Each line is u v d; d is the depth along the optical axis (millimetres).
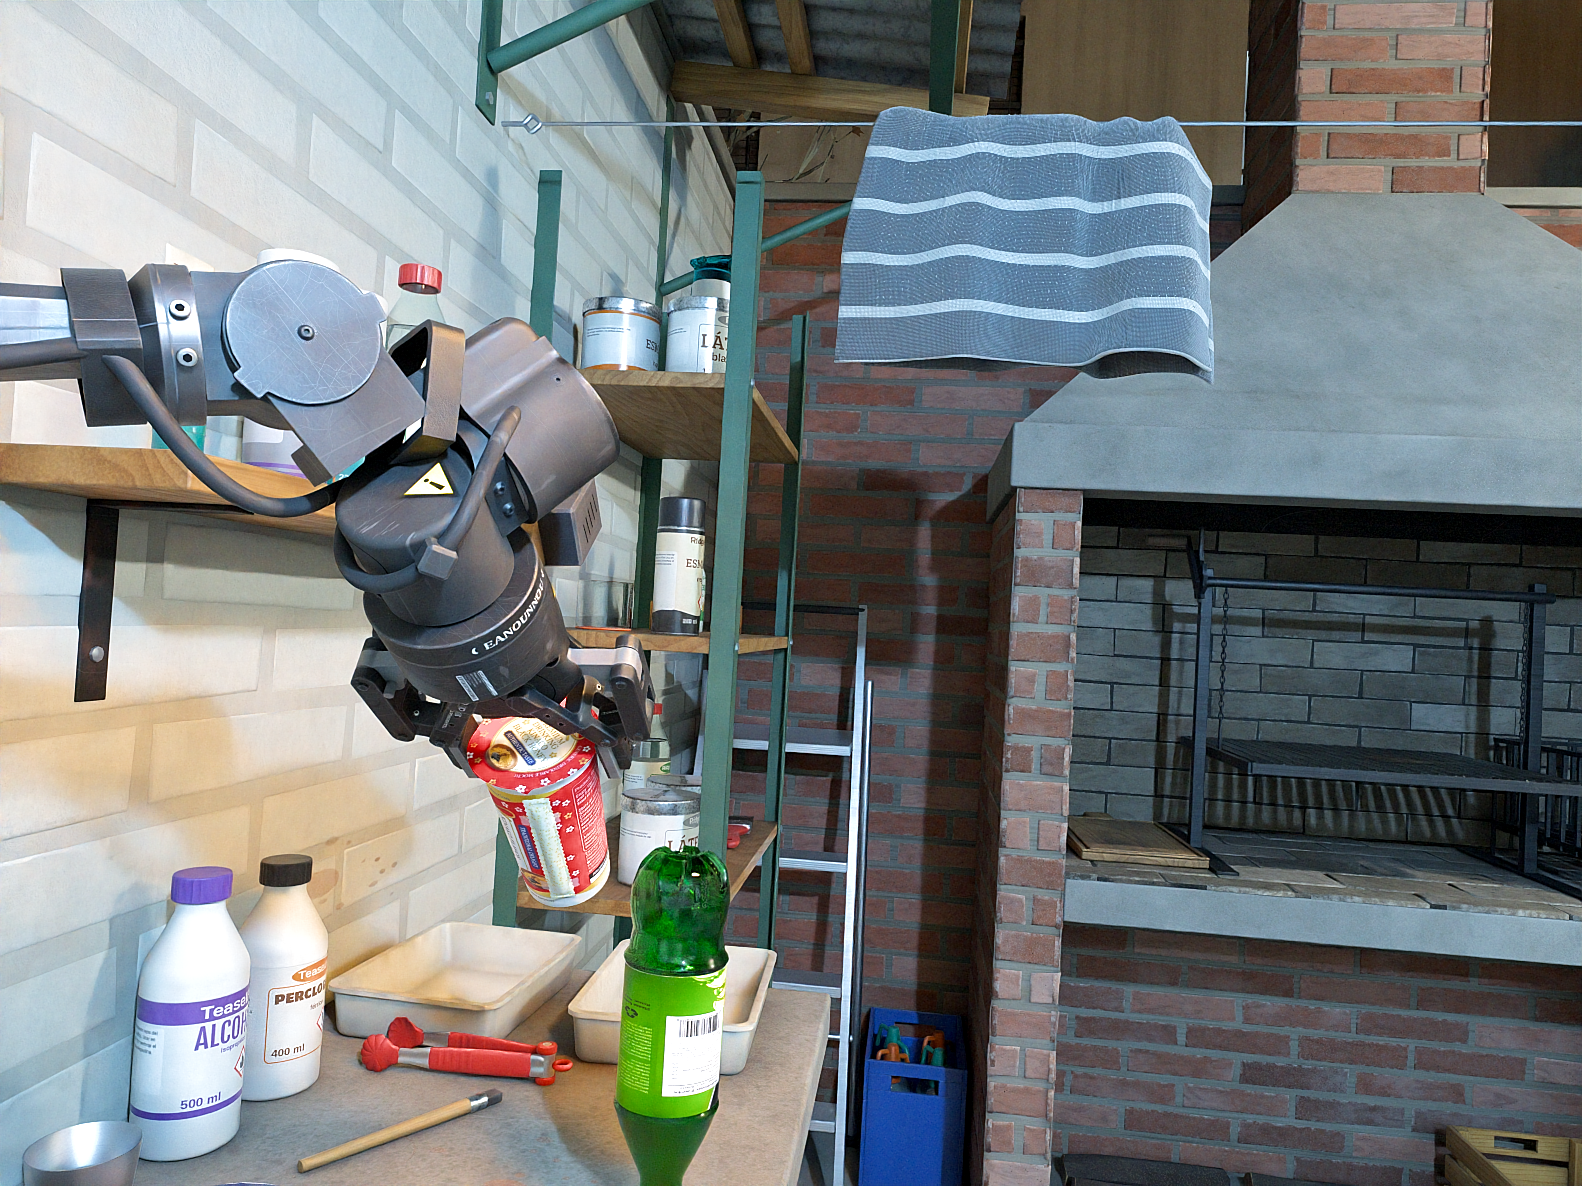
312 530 853
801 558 2649
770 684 2647
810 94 1943
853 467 2641
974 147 1158
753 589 2660
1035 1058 1908
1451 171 2161
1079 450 1920
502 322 419
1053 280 1151
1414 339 1976
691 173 2221
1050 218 1150
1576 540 2395
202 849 784
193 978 688
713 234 2478
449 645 425
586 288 1588
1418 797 2416
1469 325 1983
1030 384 2597
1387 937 1845
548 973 987
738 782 2647
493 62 1192
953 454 2612
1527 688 2135
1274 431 1882
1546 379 1907
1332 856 2215
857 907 2470
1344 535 2454
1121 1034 2477
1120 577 2512
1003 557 2206
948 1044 2402
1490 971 2388
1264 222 2159
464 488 403
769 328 2677
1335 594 2454
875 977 2592
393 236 1013
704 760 1324
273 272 366
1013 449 1935
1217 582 2175
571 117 1487
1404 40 2180
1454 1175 2279
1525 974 2380
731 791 2648
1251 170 2490
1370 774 1923
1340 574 2453
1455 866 2173
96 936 687
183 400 359
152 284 350
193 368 354
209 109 752
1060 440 1925
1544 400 1884
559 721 508
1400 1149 2397
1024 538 1942
